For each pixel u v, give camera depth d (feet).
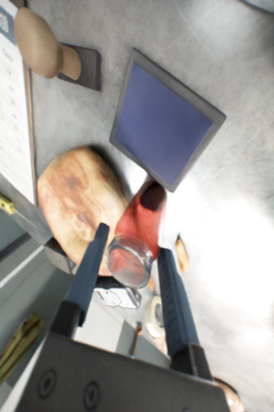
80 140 0.624
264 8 0.271
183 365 0.199
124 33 0.391
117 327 3.784
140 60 0.374
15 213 1.373
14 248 4.568
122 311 1.236
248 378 0.830
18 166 0.930
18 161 0.903
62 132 0.651
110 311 3.971
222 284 0.616
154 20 0.353
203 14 0.314
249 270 0.530
